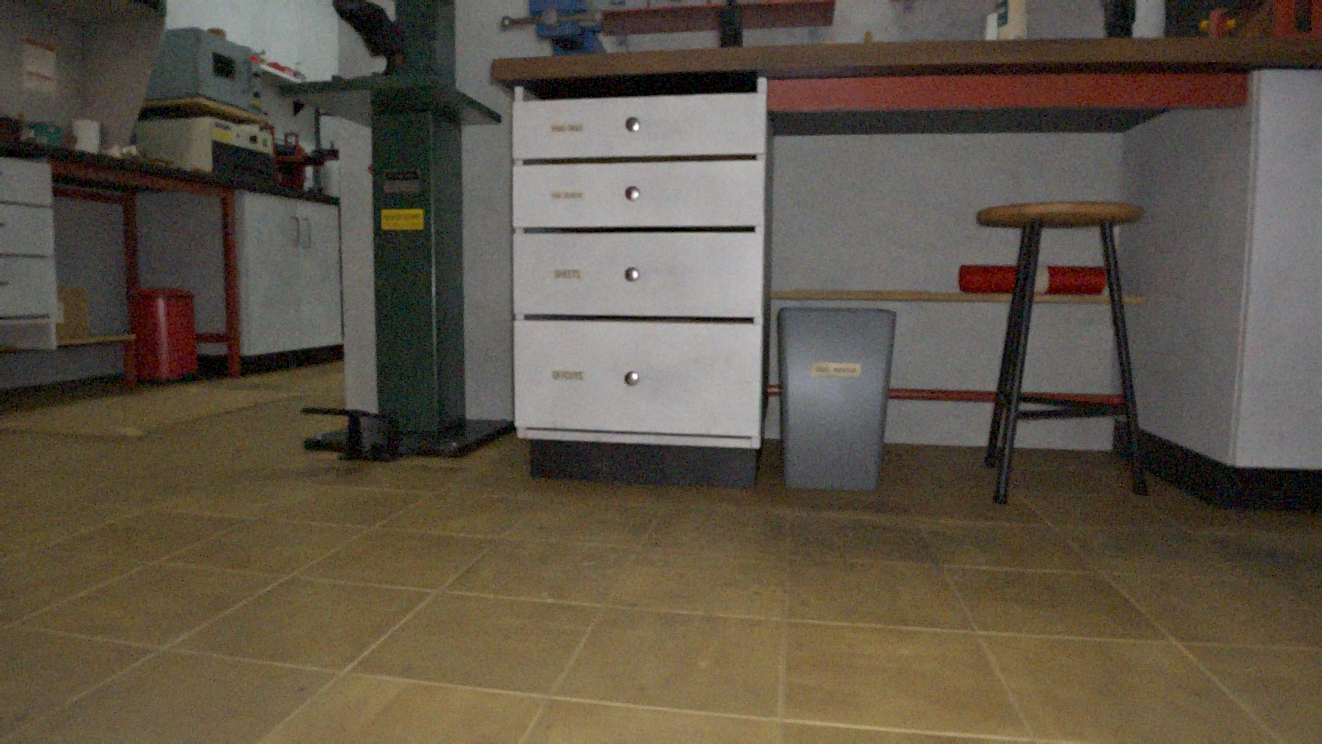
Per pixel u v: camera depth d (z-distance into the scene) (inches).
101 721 28.42
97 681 31.38
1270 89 52.20
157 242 139.54
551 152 61.73
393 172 79.16
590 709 30.49
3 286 92.97
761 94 58.45
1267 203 53.00
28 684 30.80
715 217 60.00
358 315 93.48
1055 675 33.01
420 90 69.79
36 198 97.01
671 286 61.14
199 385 126.46
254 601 40.28
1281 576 43.96
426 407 81.16
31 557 45.55
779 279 84.32
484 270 90.08
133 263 138.20
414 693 31.44
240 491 61.84
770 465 73.12
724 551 49.23
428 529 53.02
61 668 32.30
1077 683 32.26
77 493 60.06
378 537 51.15
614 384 62.75
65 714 28.65
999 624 38.27
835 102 59.03
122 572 43.70
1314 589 41.82
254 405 105.15
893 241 81.84
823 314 61.98
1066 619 38.73
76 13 119.44
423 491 62.83
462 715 29.88
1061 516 56.67
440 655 34.83
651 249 61.12
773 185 83.42
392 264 80.22
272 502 58.90
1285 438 54.32
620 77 59.63
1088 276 73.95
